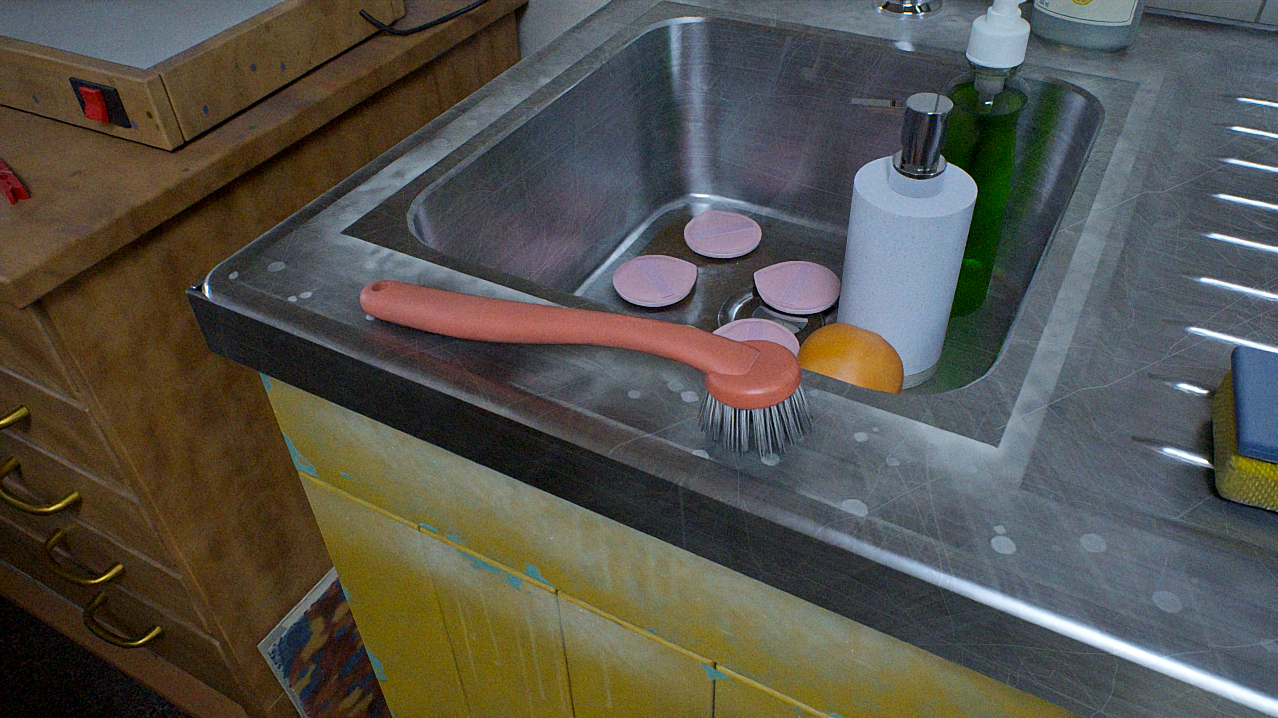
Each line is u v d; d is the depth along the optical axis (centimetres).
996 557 35.8
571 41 72.8
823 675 46.3
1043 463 39.2
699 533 40.7
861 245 59.6
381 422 48.5
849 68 72.2
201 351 79.4
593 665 57.7
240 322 49.7
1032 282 48.8
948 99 55.5
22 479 94.2
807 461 39.8
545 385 43.8
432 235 58.3
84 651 138.9
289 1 80.5
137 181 71.2
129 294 71.9
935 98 55.7
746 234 78.2
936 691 42.7
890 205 57.1
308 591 101.3
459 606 62.2
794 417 41.7
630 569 49.3
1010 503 37.7
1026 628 34.3
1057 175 67.3
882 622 38.1
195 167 72.5
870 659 43.7
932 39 71.0
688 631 50.0
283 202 82.3
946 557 35.7
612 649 55.3
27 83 76.9
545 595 55.5
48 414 78.9
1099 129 60.2
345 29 85.9
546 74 68.7
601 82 70.8
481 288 49.5
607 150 73.8
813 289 72.1
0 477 89.7
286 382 51.0
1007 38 57.3
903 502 37.9
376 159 59.9
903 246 57.6
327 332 47.0
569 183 70.3
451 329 45.0
